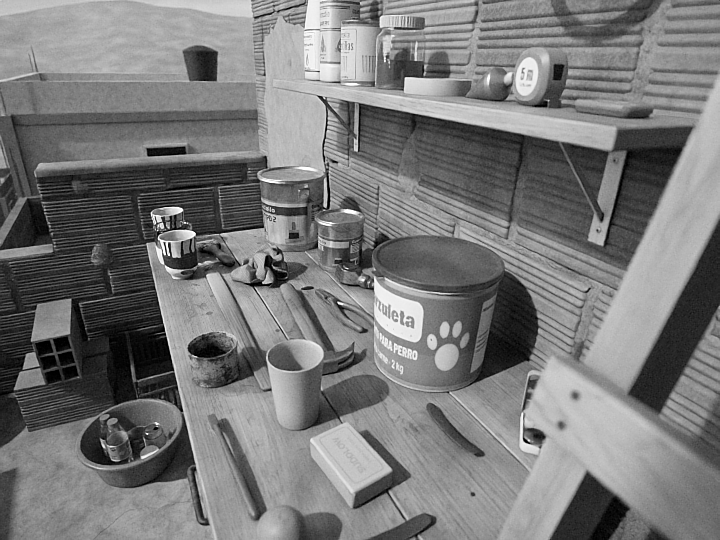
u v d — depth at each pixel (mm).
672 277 258
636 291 274
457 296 638
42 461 1611
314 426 641
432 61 903
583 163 646
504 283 827
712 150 245
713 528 213
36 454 1638
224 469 568
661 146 433
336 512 518
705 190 247
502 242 822
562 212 690
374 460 550
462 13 807
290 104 1650
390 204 1144
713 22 477
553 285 729
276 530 444
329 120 1390
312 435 625
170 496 1503
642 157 572
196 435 618
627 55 562
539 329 772
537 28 675
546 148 701
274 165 1949
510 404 693
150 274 2012
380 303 707
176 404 1841
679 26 506
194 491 638
